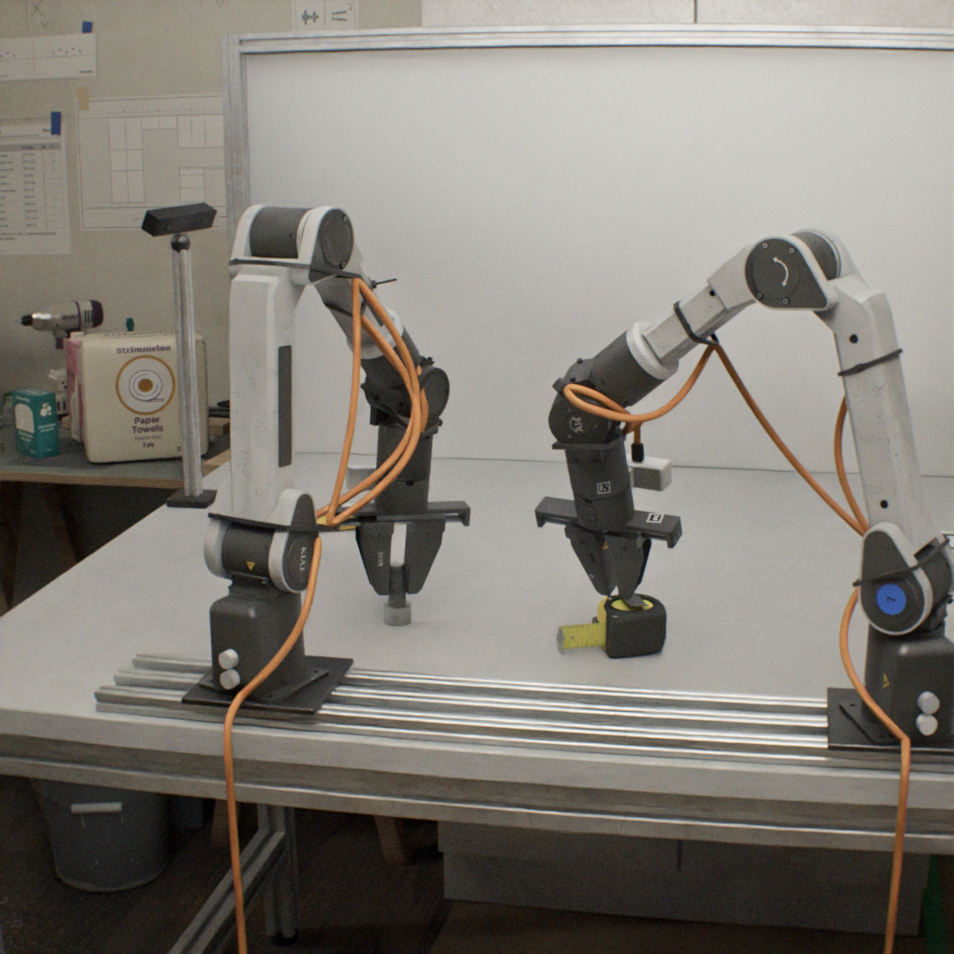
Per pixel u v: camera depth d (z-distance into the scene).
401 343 1.434
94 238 3.241
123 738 1.421
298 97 2.297
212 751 1.403
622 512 1.488
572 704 1.392
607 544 1.512
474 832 2.669
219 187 3.151
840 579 1.784
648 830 1.342
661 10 2.270
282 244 1.379
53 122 3.197
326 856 2.916
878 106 2.124
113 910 2.709
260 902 2.745
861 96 2.126
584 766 1.329
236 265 1.394
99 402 2.737
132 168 3.183
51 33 3.152
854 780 1.280
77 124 3.187
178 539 1.979
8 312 3.328
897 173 2.141
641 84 2.187
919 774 1.275
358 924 2.671
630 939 2.606
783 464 2.277
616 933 2.627
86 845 2.738
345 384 2.390
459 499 2.150
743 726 1.349
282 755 1.389
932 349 2.190
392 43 2.218
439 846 2.691
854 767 1.291
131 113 3.155
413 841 2.974
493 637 1.621
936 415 2.211
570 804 1.363
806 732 1.342
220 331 3.228
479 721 1.358
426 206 2.297
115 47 3.129
